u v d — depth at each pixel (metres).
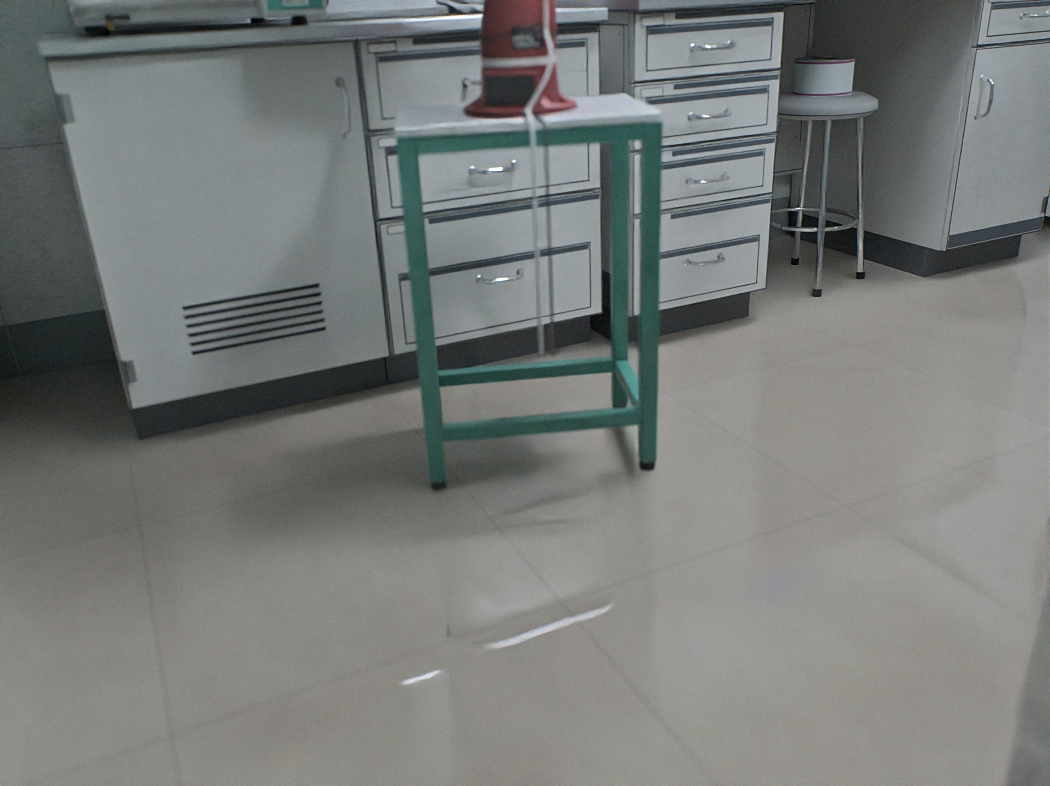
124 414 2.199
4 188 2.284
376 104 1.963
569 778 1.126
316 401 2.219
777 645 1.334
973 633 1.339
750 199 2.408
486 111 1.581
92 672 1.346
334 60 1.893
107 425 2.145
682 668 1.298
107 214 1.809
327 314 2.084
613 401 2.069
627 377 1.932
